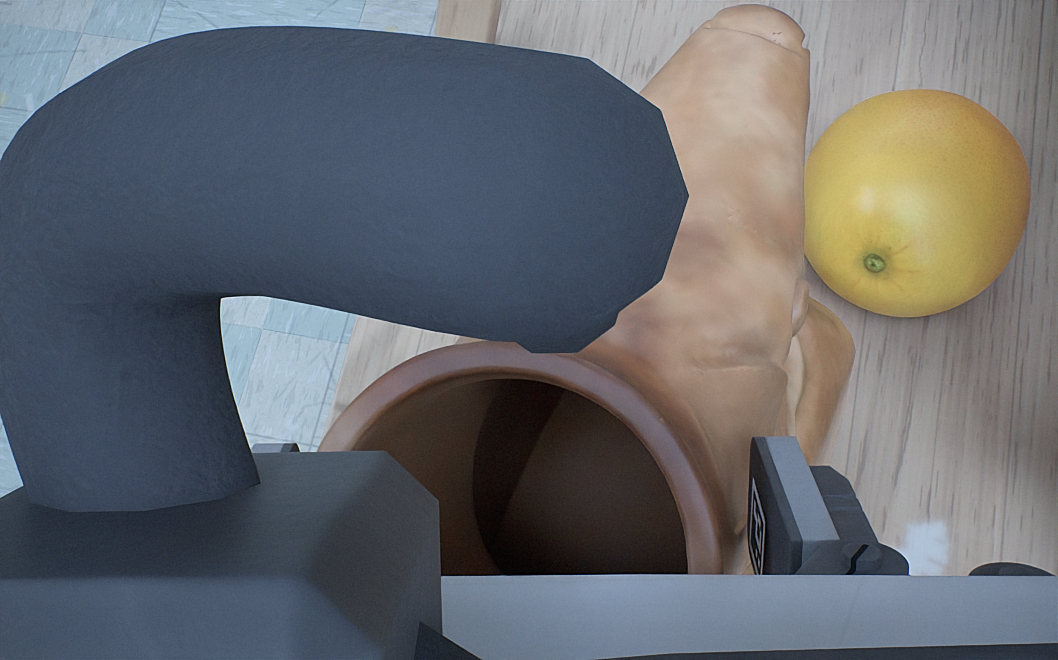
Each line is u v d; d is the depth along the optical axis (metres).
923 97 0.349
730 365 0.221
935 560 0.360
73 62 1.388
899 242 0.338
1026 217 0.352
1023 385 0.378
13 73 1.390
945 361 0.383
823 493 0.194
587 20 0.445
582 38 0.442
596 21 0.444
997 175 0.339
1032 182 0.403
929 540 0.363
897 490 0.369
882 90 0.422
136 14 1.405
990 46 0.424
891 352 0.386
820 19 0.435
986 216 0.337
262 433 1.195
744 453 0.219
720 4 0.442
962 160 0.336
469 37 0.394
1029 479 0.367
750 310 0.224
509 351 0.195
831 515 0.187
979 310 0.388
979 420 0.375
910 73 0.423
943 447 0.373
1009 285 0.391
